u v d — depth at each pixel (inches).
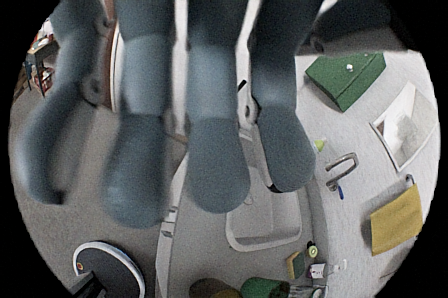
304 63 26.02
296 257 9.03
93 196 22.35
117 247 16.40
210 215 9.76
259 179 22.93
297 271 7.65
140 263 19.13
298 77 29.71
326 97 23.14
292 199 17.52
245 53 26.91
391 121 6.92
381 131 9.02
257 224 16.81
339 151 17.33
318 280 6.97
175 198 18.52
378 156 9.22
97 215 20.09
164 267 10.23
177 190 19.34
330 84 17.25
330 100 21.87
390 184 5.61
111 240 18.49
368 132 11.95
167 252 11.35
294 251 10.79
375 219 5.30
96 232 16.58
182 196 9.57
